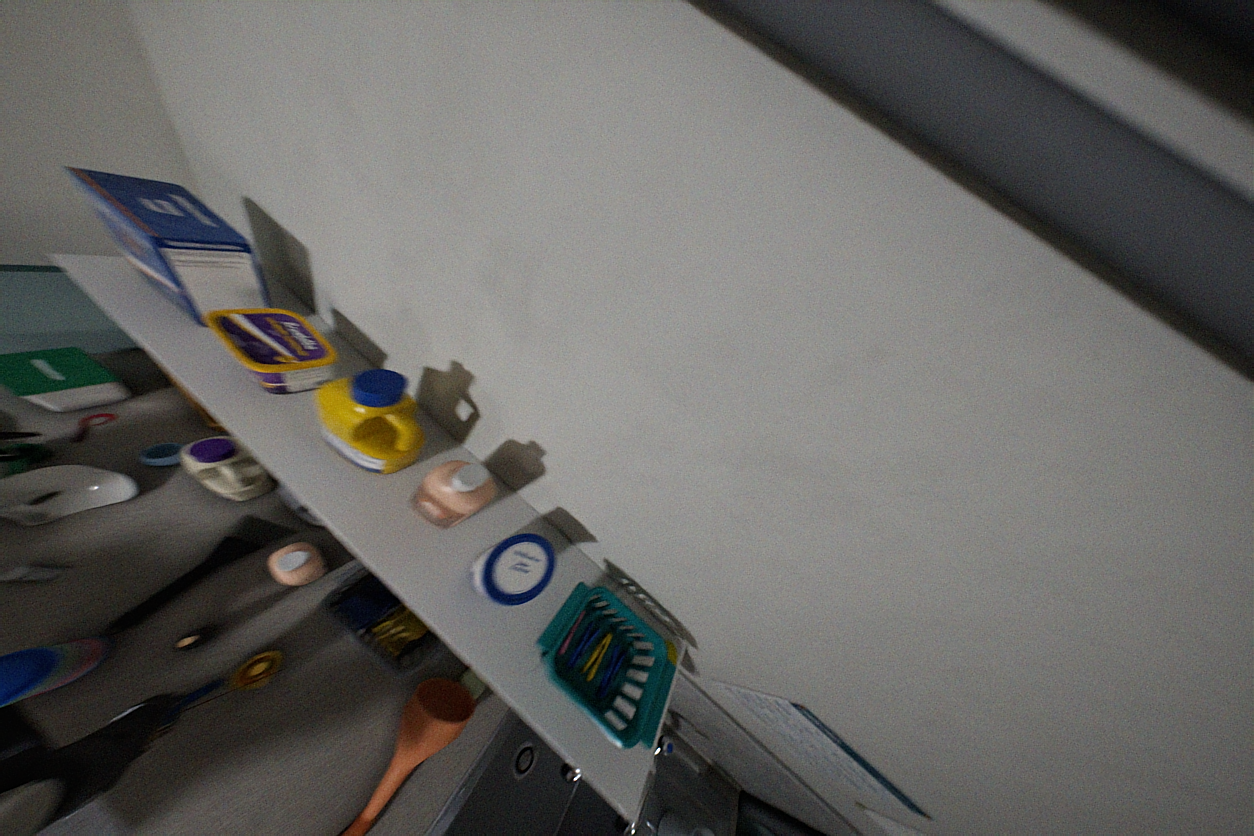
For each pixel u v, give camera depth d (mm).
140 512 641
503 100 244
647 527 445
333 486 466
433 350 494
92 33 437
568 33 202
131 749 410
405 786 578
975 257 164
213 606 607
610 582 586
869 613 321
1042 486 198
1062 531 205
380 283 472
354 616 652
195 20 378
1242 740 214
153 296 520
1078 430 177
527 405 441
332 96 330
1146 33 115
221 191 590
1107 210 116
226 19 351
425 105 280
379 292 487
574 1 192
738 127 184
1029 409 183
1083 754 280
